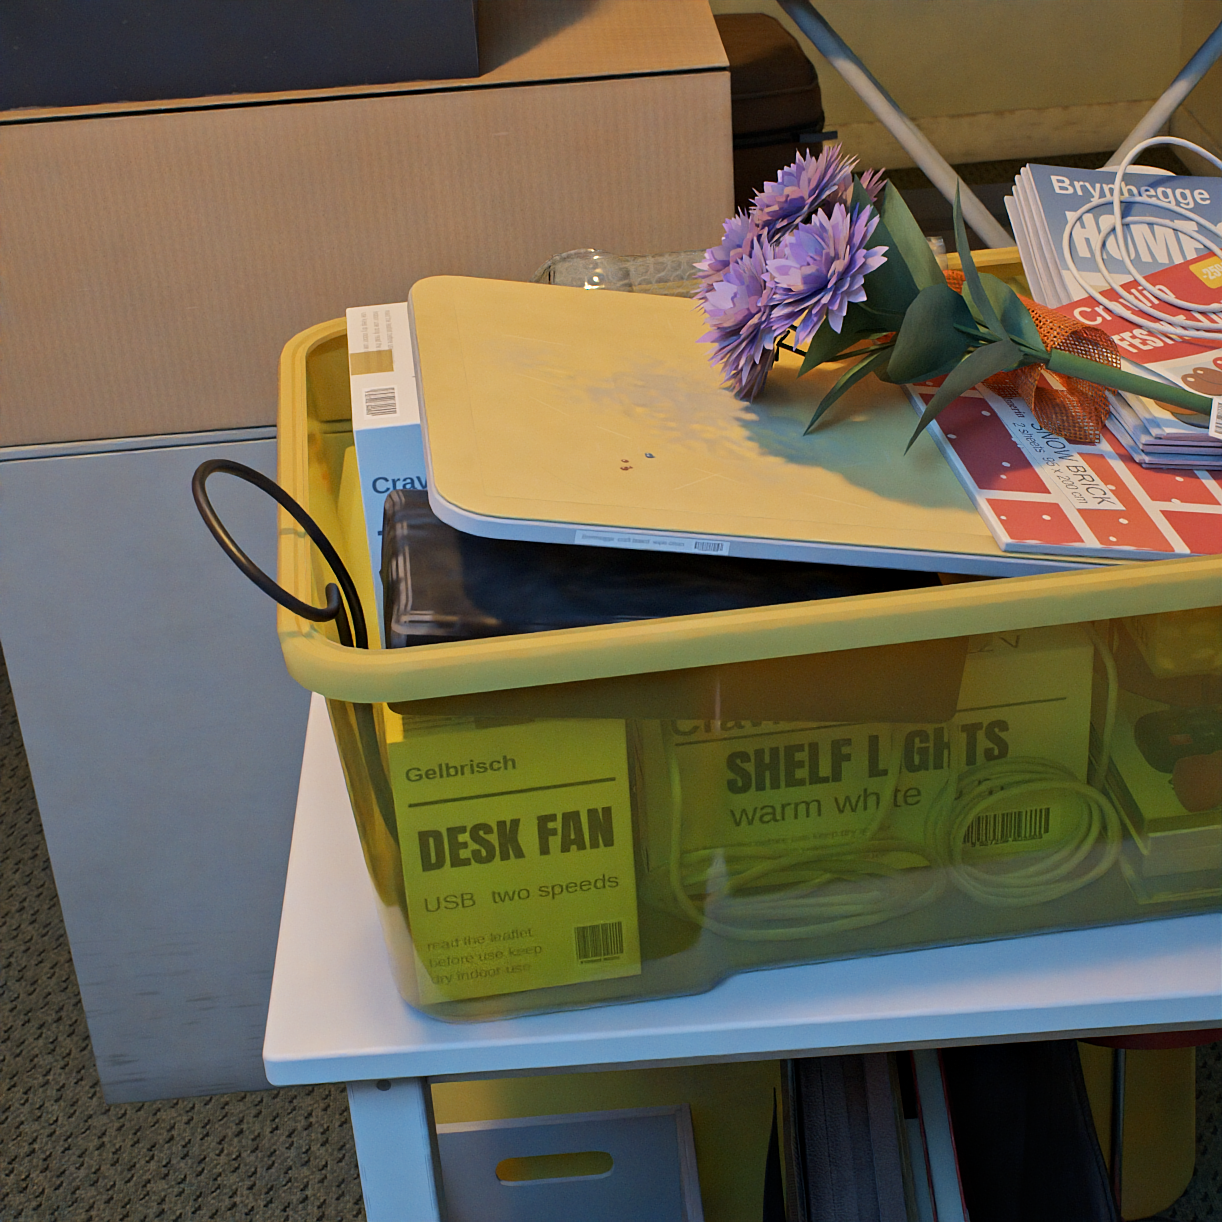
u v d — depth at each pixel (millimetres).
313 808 1399
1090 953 1241
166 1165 2162
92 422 1873
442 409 1172
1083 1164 1606
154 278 1813
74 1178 2154
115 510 1914
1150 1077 1980
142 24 1718
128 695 2005
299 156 1772
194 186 1778
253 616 1975
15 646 1972
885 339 1309
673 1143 1927
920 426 1163
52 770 2039
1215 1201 2047
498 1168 1992
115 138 1755
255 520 1928
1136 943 1245
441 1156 1920
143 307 1825
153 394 1864
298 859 1355
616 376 1242
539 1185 1943
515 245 1819
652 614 1124
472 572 1145
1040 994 1214
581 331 1290
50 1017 2356
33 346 1836
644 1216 1968
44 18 1711
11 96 1745
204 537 1933
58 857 2086
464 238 1813
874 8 4183
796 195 1178
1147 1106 1987
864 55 4226
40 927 2486
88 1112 2231
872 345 1338
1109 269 1343
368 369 1281
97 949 2142
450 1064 1213
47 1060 2300
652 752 1245
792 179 1191
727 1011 1217
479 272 1828
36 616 1959
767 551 1107
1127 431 1244
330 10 1719
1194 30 4170
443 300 1299
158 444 1887
